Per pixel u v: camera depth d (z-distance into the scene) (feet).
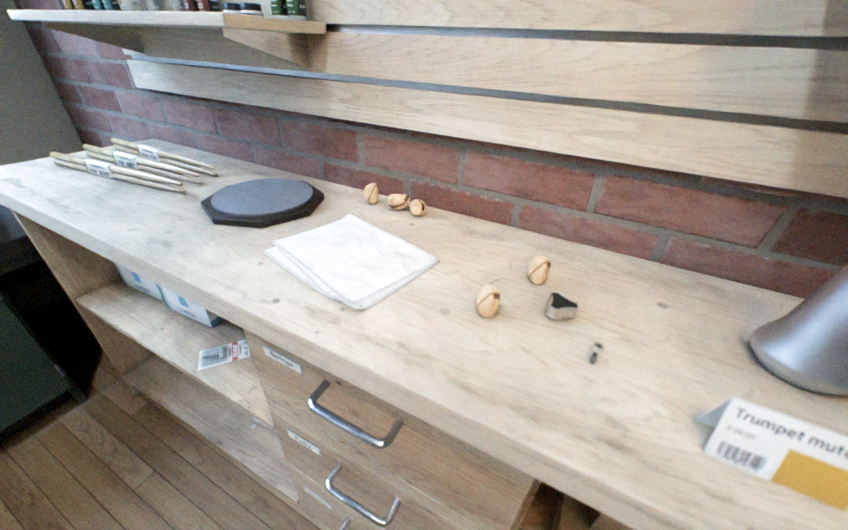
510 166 1.870
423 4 1.634
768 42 1.219
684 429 0.948
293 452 2.124
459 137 1.859
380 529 2.037
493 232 1.916
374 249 1.675
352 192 2.336
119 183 2.298
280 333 1.248
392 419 1.355
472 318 1.300
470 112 1.767
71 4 2.310
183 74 2.645
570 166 1.736
